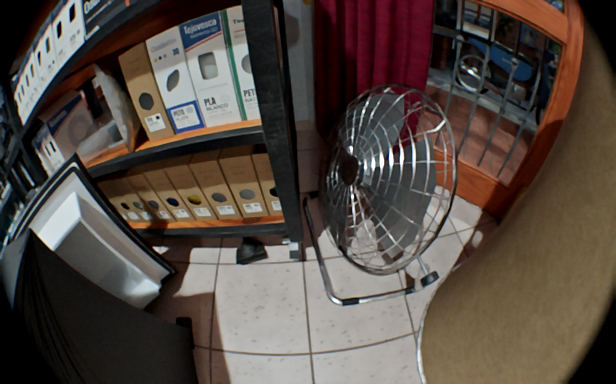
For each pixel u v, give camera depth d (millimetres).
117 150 360
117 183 413
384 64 558
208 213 532
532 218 176
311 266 625
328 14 546
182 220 548
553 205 128
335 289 565
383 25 466
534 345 75
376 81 609
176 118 331
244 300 545
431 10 366
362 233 699
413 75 533
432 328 373
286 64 683
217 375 361
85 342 94
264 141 342
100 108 629
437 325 355
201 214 533
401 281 560
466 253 586
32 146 206
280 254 660
